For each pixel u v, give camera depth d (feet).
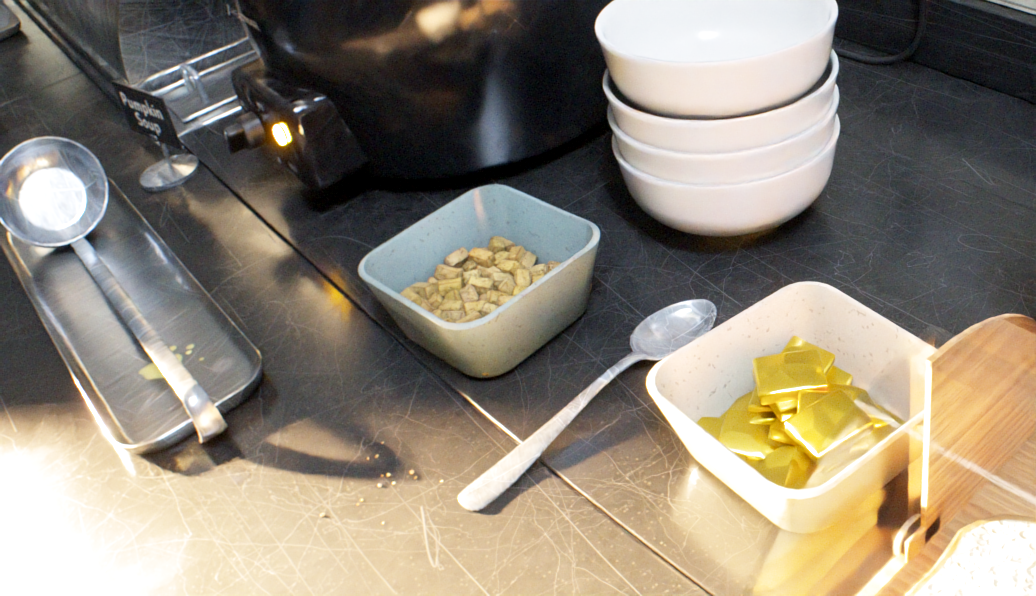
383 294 1.756
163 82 2.809
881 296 2.036
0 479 1.544
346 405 1.747
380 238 2.179
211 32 2.881
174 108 2.692
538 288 1.766
